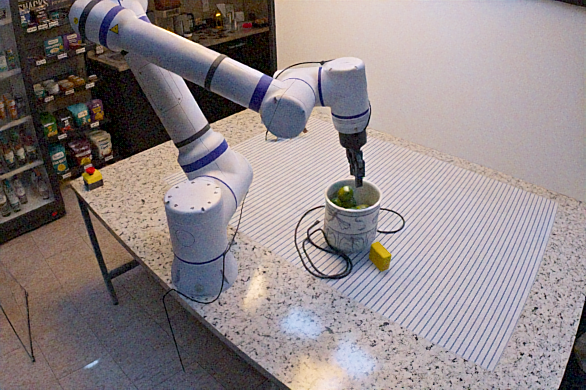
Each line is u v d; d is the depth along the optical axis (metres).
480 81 1.479
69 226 2.668
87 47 2.888
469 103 1.548
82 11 0.962
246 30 3.661
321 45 2.085
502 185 1.414
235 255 1.249
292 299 1.059
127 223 1.428
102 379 1.551
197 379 1.570
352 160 1.064
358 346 0.881
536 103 1.301
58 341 1.743
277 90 0.903
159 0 3.169
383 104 1.904
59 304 1.988
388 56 1.800
